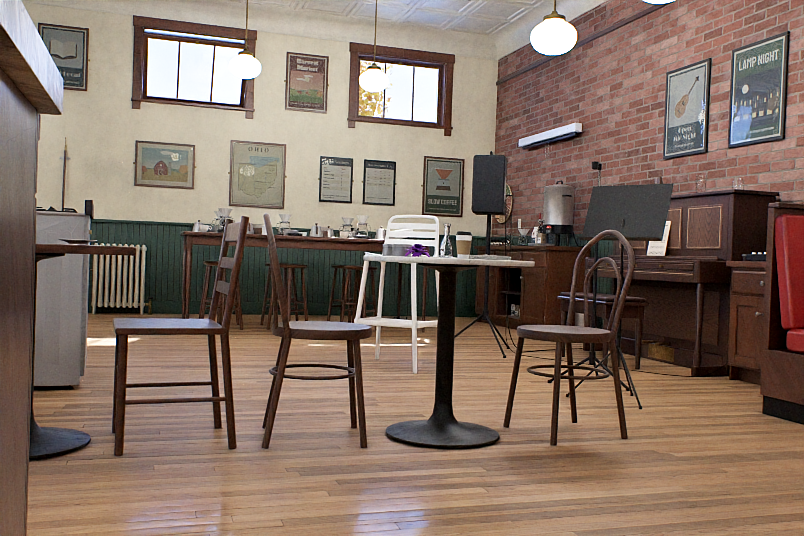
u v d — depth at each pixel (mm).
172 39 8575
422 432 3183
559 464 2890
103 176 8718
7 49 538
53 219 3968
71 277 4006
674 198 5995
